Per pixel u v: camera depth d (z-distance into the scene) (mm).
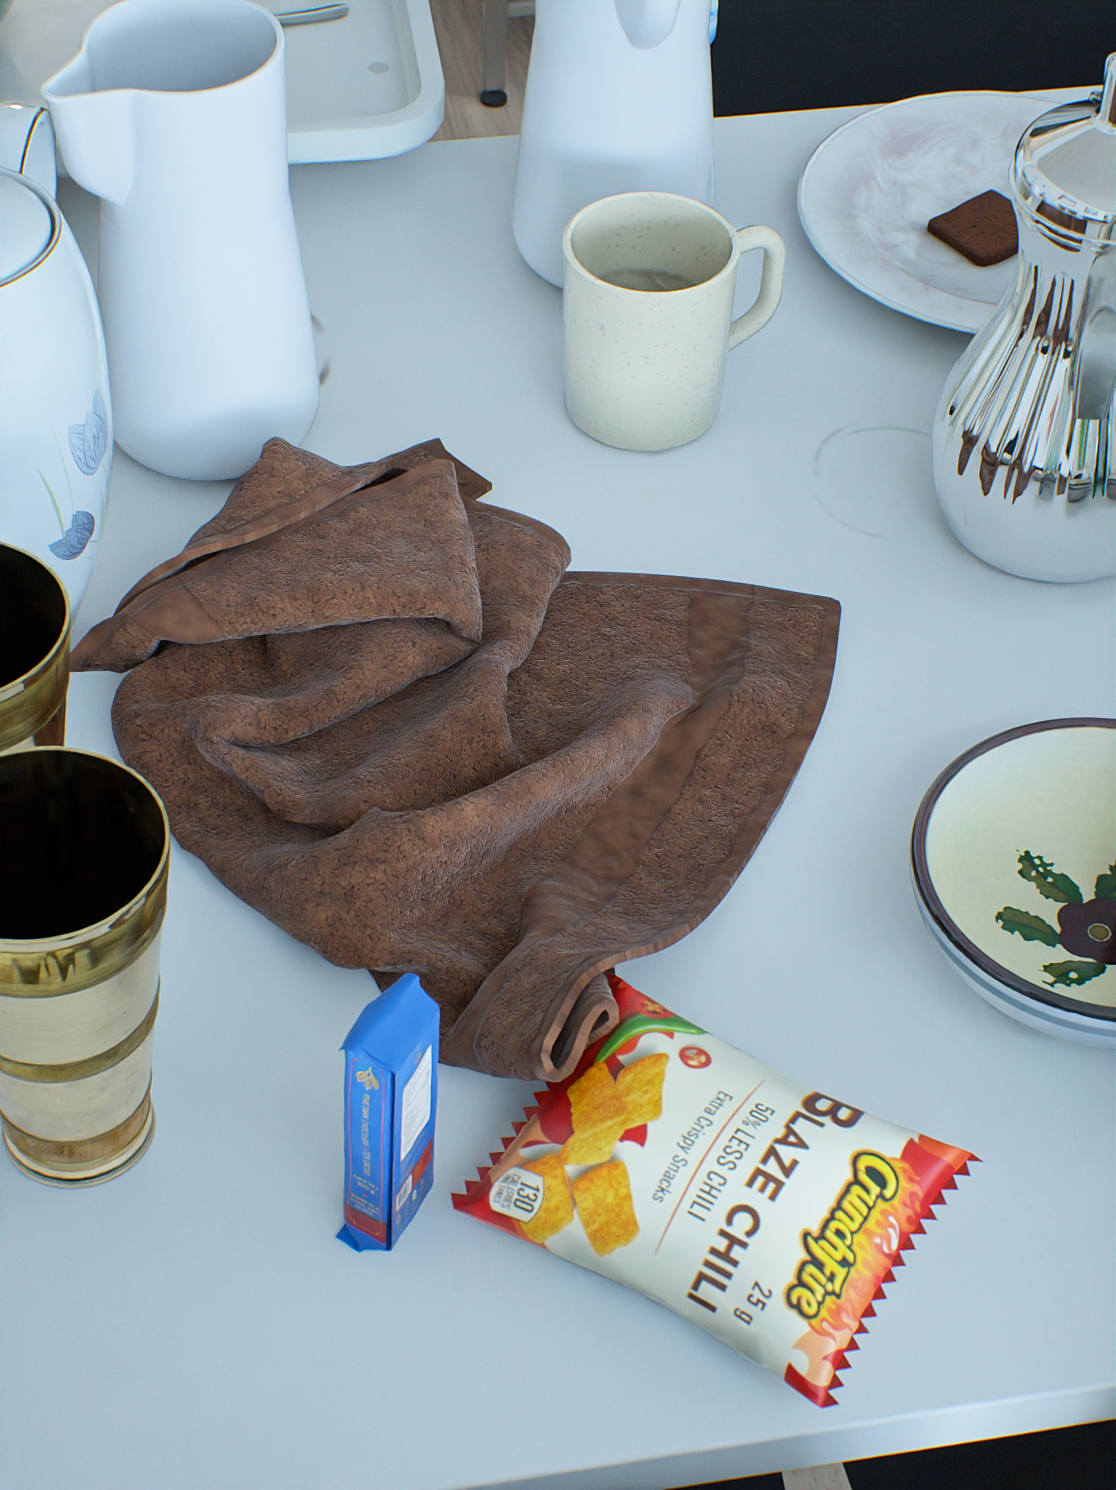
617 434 1338
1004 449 1239
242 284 1245
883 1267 995
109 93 1171
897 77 1738
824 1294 978
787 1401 987
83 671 1215
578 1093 1030
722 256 1325
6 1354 992
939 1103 1080
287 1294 1013
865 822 1182
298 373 1299
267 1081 1079
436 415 1363
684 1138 1001
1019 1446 1333
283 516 1233
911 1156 1009
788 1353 970
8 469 1125
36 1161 1037
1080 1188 1054
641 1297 1016
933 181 1501
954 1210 1046
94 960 935
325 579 1214
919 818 1114
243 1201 1040
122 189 1211
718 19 1693
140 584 1215
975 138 1518
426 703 1209
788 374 1392
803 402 1377
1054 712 1231
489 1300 1013
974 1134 1070
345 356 1393
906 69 1735
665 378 1311
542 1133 1020
